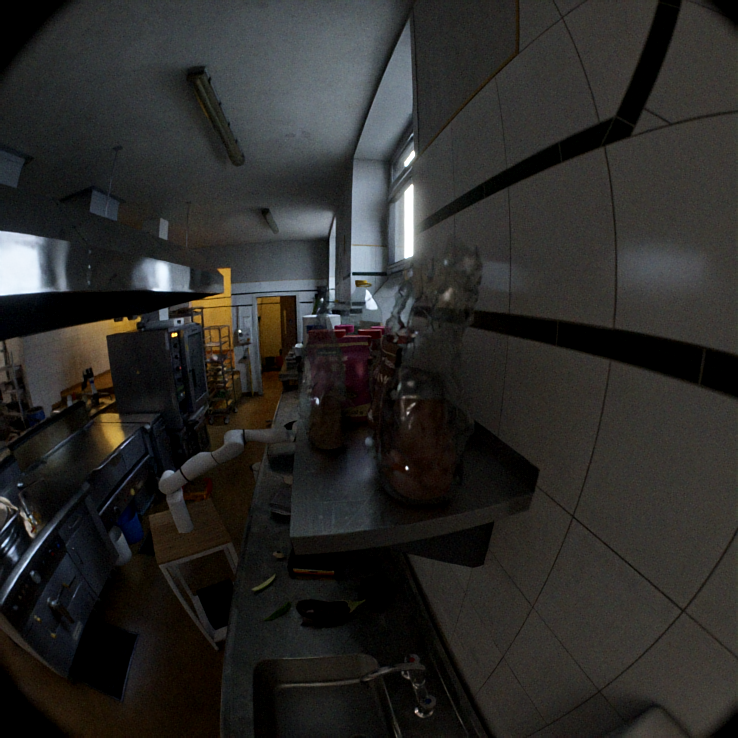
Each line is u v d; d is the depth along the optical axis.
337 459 0.500
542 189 0.333
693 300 0.163
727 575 0.092
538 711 0.250
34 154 0.579
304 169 2.358
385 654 0.696
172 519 1.238
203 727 0.548
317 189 2.924
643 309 0.220
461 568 0.618
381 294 2.134
